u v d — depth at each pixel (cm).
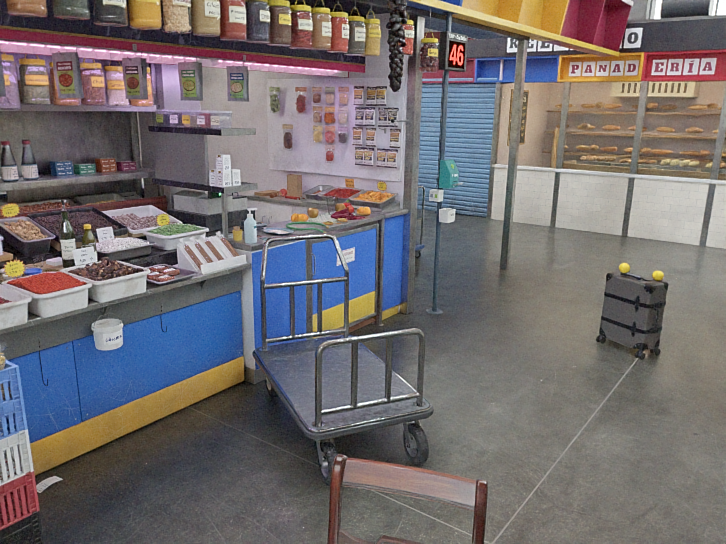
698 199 800.3
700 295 590.8
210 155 628.6
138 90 323.3
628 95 978.2
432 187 1034.7
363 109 499.7
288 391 314.5
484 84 943.3
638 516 267.9
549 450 318.6
